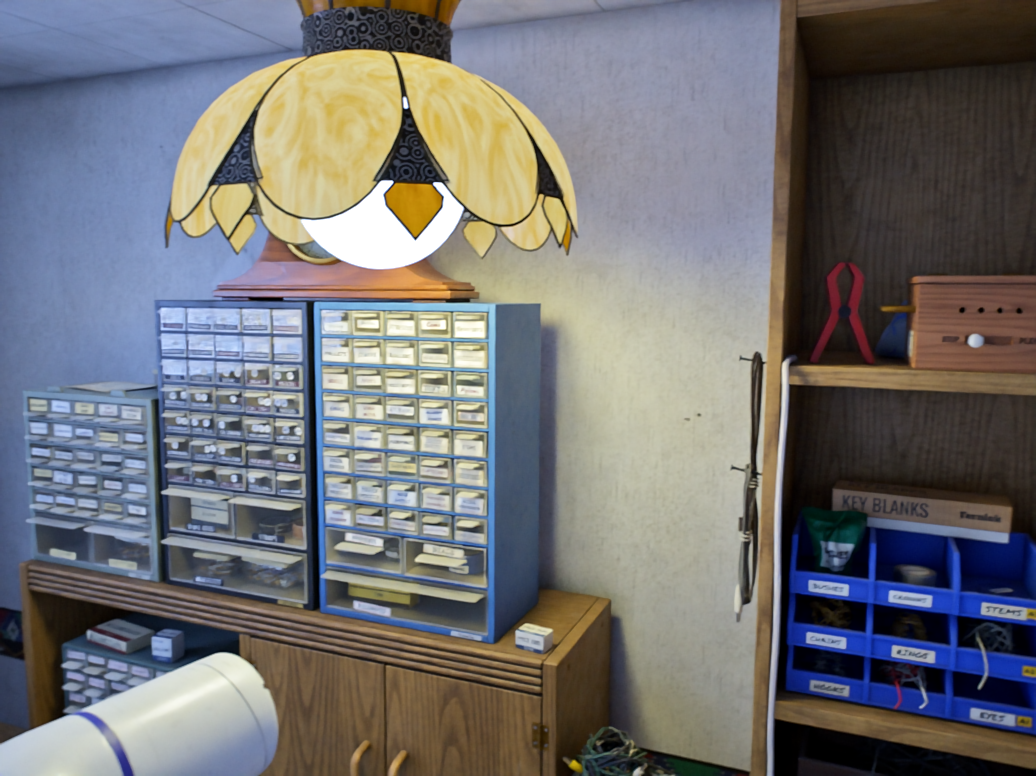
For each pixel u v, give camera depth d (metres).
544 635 1.172
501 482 1.198
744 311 1.285
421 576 1.244
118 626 1.587
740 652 1.341
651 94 1.307
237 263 1.654
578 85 1.351
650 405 1.358
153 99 1.695
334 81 0.743
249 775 0.743
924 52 1.039
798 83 0.975
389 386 1.223
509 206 0.765
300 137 0.717
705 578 1.351
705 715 1.374
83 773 0.620
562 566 1.447
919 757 1.091
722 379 1.309
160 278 1.735
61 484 1.536
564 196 0.855
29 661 1.562
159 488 1.439
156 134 1.701
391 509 1.262
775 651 0.973
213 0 1.284
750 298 1.280
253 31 1.437
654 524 1.375
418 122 0.740
